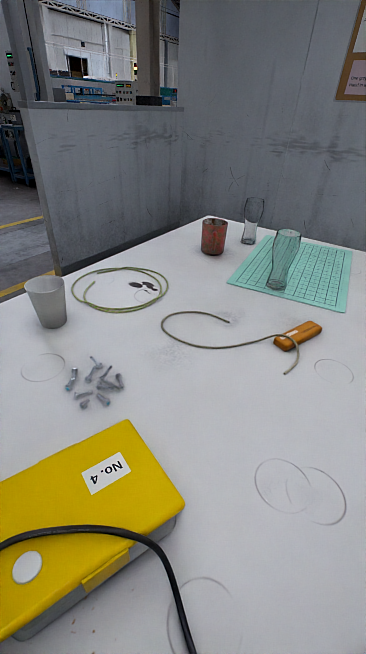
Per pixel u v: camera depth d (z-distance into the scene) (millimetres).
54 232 2073
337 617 293
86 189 2155
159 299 753
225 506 370
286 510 370
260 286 824
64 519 291
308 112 2184
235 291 802
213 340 631
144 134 2404
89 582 263
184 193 3046
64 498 307
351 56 1925
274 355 601
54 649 269
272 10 2039
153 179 2674
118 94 6825
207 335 644
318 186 2363
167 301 747
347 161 2189
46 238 3044
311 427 468
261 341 635
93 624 282
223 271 895
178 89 2614
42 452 417
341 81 2006
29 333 624
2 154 5539
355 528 357
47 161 1858
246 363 578
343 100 2044
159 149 2600
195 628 283
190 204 3065
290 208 2552
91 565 264
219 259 964
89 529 274
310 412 491
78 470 330
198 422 467
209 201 2934
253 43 2178
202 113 2595
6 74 4666
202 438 444
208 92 2493
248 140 2491
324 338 652
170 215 3065
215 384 532
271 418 478
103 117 2058
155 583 308
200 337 637
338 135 2149
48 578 255
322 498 383
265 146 2442
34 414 466
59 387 511
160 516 298
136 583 308
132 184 2494
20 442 427
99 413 472
